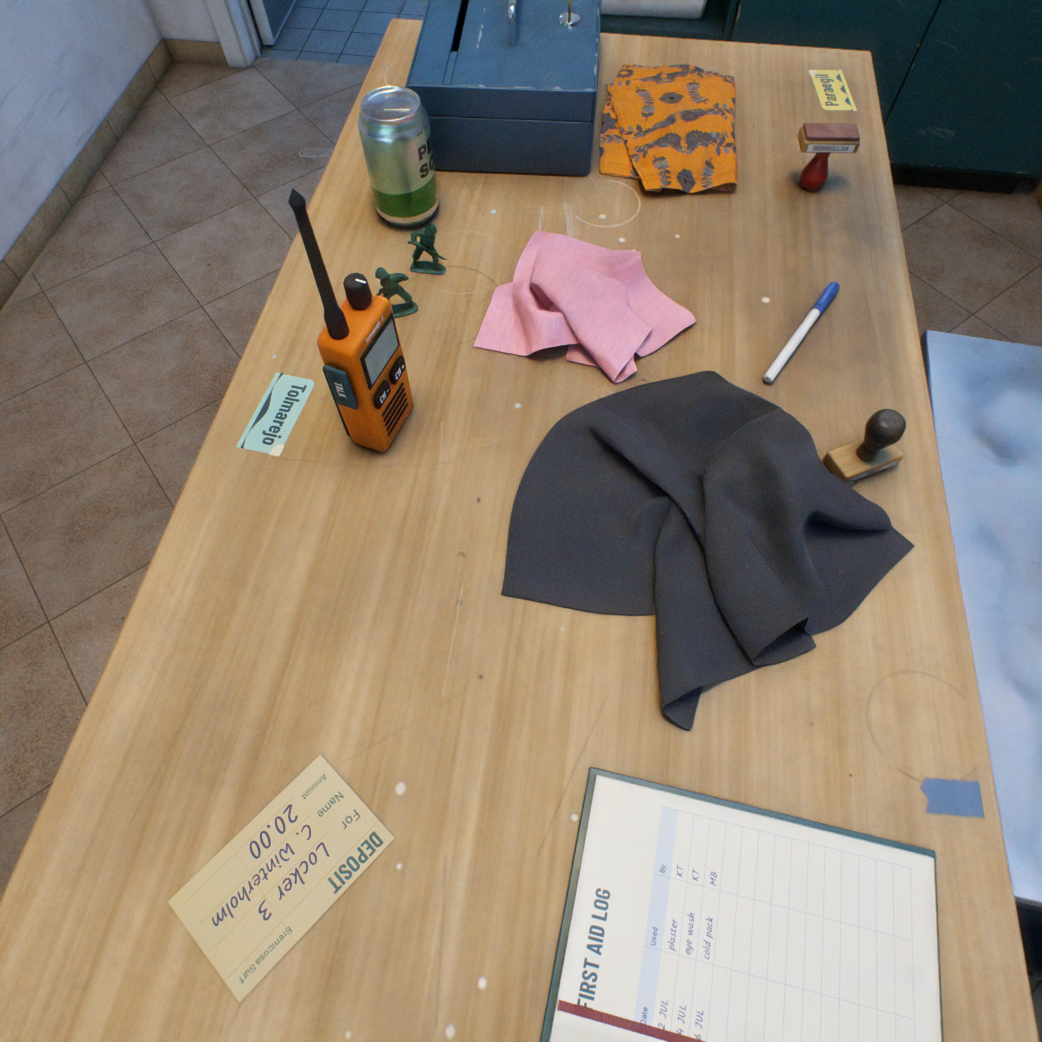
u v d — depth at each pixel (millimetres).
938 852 443
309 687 498
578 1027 393
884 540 548
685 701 489
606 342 624
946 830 449
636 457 557
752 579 499
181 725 486
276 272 2015
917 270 1994
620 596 527
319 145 2300
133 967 417
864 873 429
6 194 1930
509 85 694
